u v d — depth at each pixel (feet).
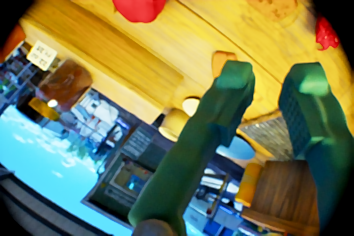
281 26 0.623
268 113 1.120
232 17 0.703
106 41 1.112
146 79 1.146
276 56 0.750
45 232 15.746
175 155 0.235
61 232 17.071
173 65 1.220
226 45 0.849
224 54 0.870
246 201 1.774
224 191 13.724
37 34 1.034
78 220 20.824
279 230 1.122
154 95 1.139
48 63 1.137
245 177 1.943
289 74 0.242
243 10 0.652
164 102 1.152
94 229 21.201
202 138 0.238
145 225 0.186
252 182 1.858
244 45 0.793
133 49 1.164
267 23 0.645
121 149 12.691
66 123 34.098
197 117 0.262
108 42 1.115
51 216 18.749
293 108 0.233
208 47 0.919
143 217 0.201
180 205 0.207
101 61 1.071
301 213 1.070
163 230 0.177
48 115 1.010
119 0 0.634
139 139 13.158
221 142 0.278
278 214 1.233
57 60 1.227
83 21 1.088
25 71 11.249
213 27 0.805
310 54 0.646
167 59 1.183
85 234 19.831
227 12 0.695
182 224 0.201
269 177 1.553
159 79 1.178
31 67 12.486
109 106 14.553
